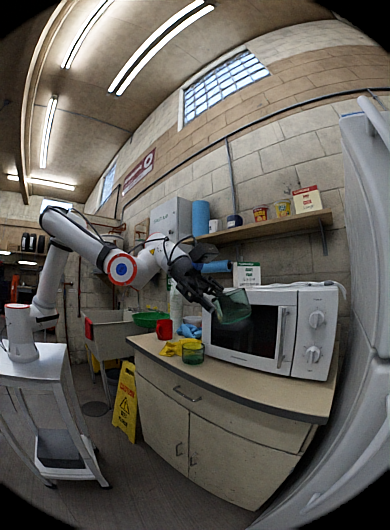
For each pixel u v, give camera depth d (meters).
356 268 0.363
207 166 1.281
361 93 0.320
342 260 0.602
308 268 0.728
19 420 0.517
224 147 1.160
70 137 2.554
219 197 1.176
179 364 0.554
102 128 2.545
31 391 0.957
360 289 0.300
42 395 0.980
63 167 3.498
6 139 1.776
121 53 1.059
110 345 1.233
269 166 0.896
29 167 2.973
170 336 0.830
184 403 0.528
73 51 0.729
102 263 0.419
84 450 0.332
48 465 0.215
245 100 1.003
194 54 1.203
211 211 1.222
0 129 1.423
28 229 4.364
